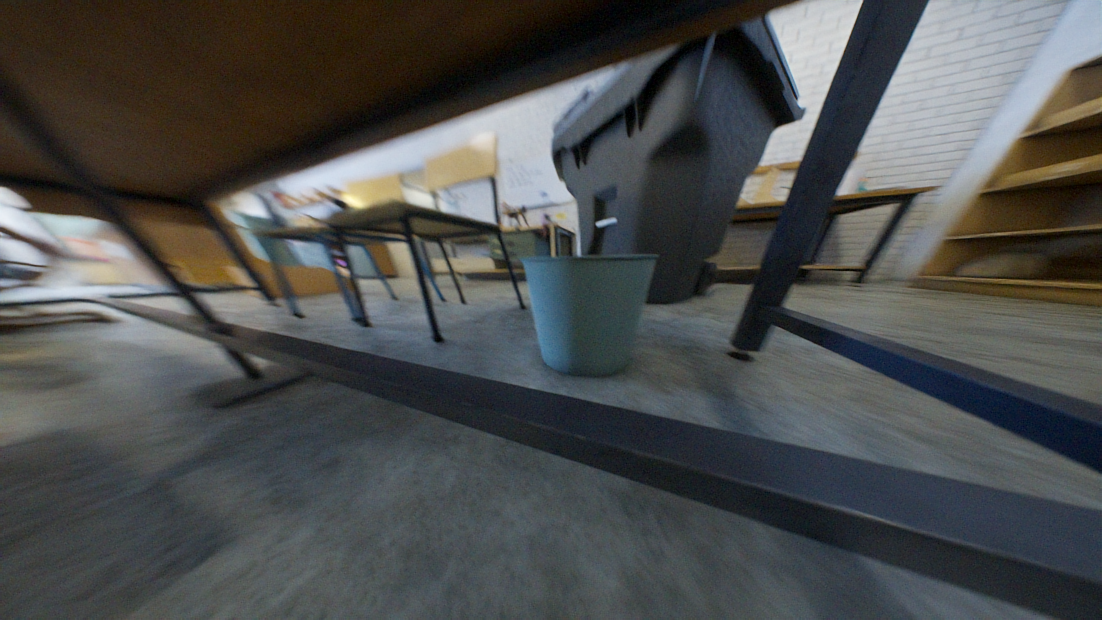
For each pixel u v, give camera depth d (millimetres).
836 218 1583
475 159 699
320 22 274
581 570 137
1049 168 875
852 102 247
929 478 77
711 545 148
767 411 276
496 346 516
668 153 685
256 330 286
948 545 60
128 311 492
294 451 232
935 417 259
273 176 656
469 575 136
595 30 274
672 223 788
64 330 762
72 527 167
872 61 232
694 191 728
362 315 691
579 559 143
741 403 292
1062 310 709
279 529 163
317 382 372
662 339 536
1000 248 1085
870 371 365
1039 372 349
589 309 296
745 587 129
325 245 693
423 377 155
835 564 137
